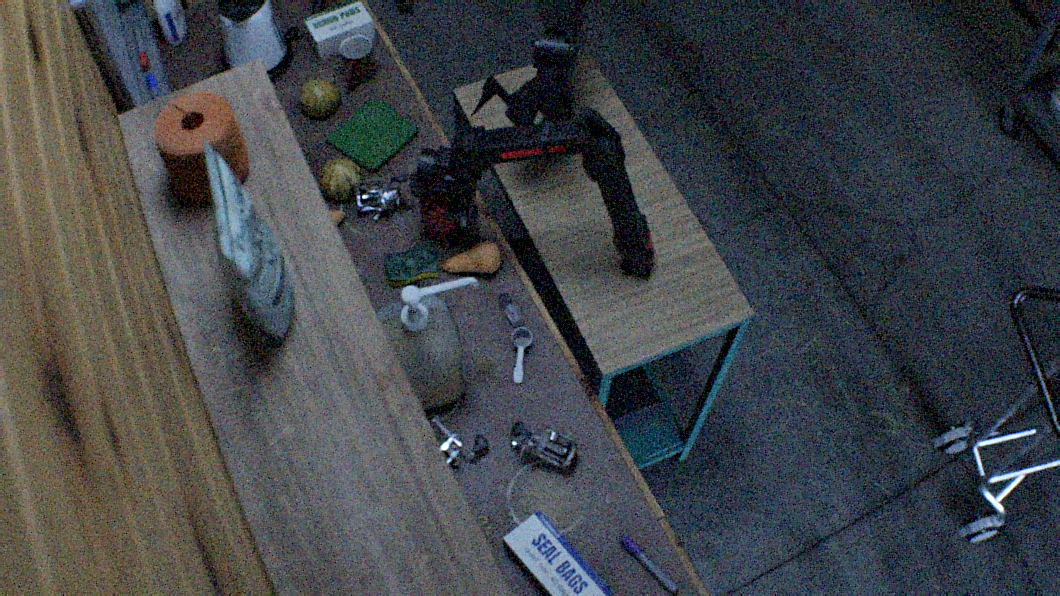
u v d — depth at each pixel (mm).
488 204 3177
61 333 537
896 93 3465
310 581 987
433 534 1015
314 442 1066
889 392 2843
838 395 2839
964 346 2922
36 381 444
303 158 1264
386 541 1011
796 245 3107
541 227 2061
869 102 3435
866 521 2639
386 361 1117
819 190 3222
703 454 2748
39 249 555
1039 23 3622
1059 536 2589
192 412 976
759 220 3155
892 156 3306
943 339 2935
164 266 1180
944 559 2573
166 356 951
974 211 3193
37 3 859
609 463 1791
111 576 434
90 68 1180
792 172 3258
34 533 354
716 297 1978
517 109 1857
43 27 864
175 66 2299
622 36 3574
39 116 702
